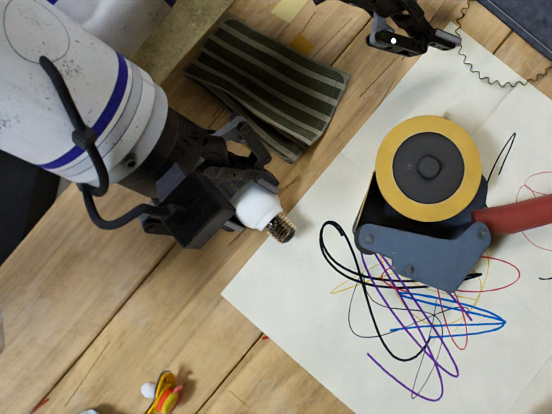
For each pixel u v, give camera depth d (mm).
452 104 578
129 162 365
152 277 554
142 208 330
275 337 546
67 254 557
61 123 316
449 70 583
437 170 508
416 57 586
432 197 512
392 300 551
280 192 566
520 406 537
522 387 539
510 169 569
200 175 388
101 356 543
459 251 501
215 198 371
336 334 546
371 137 573
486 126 575
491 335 546
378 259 556
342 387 539
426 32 500
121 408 536
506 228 520
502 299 551
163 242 559
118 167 363
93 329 547
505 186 566
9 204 1186
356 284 553
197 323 548
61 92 303
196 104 579
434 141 519
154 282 554
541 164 570
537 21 586
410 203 512
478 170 516
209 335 547
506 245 558
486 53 586
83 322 548
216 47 574
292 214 562
